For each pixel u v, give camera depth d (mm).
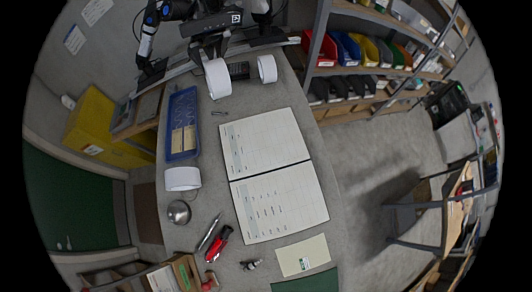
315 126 462
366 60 650
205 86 548
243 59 594
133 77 748
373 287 778
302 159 414
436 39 292
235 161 422
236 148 436
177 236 356
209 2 287
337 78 976
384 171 1274
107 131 750
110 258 586
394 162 1295
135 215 1211
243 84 537
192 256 326
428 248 401
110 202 995
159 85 860
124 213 1162
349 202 1206
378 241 1011
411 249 854
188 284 258
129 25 401
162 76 555
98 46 360
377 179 1253
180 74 594
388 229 1039
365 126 1472
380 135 1423
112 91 739
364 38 640
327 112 1288
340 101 1015
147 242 1100
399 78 1117
